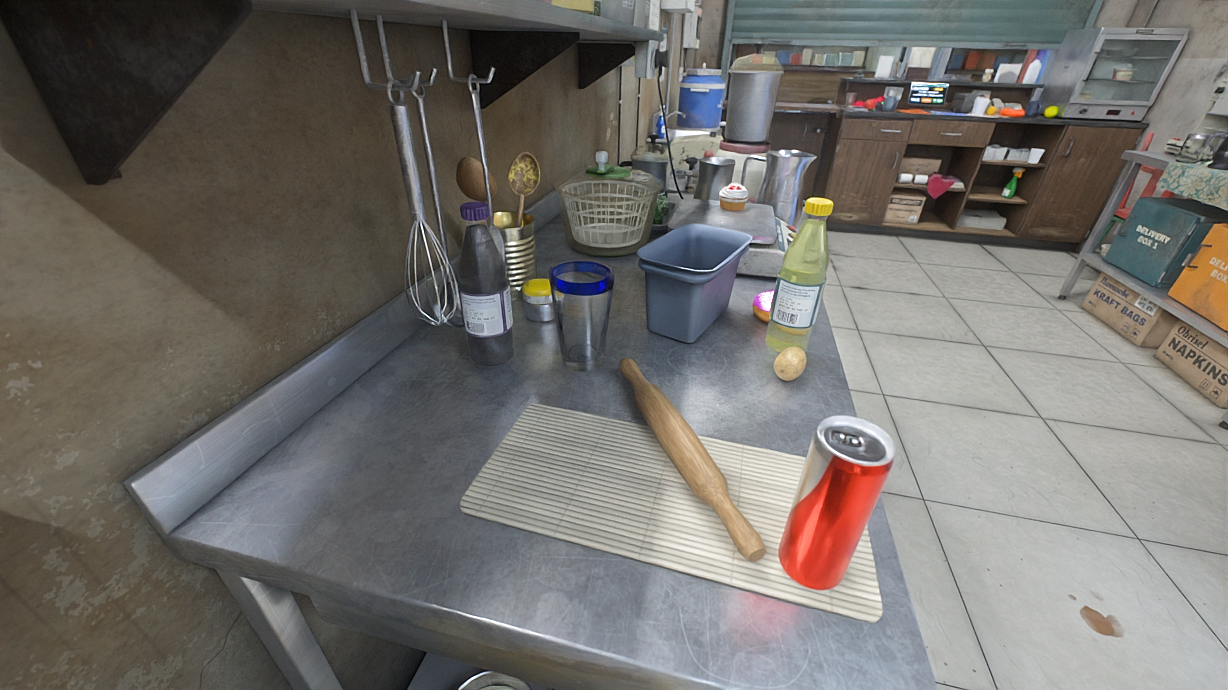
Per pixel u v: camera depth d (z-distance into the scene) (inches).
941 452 71.48
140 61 12.50
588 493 20.41
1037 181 142.09
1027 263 139.37
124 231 16.32
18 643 15.17
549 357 29.65
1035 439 74.36
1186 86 119.20
